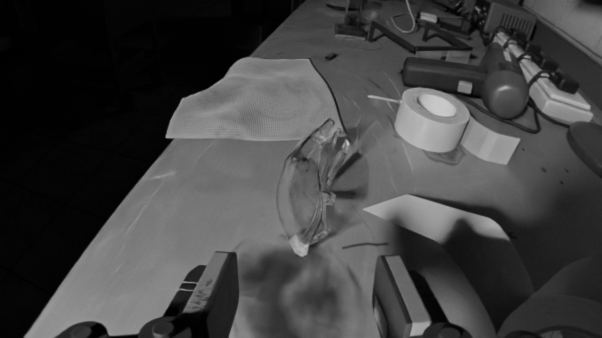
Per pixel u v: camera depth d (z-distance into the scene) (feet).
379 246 0.824
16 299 3.168
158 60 7.036
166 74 7.757
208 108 1.239
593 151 1.176
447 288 0.735
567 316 0.387
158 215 0.845
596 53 1.831
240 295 0.696
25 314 3.057
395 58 1.824
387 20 2.466
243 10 11.227
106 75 6.171
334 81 1.516
